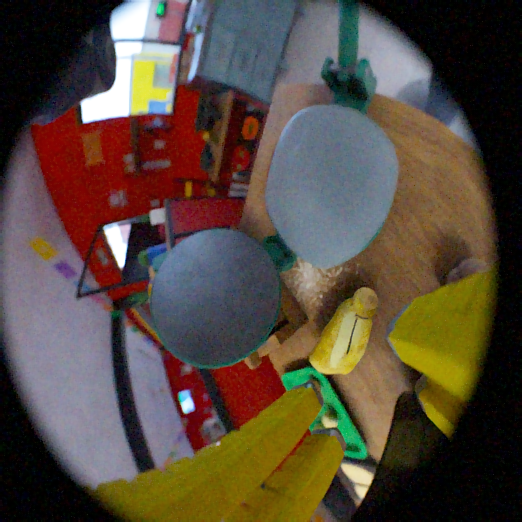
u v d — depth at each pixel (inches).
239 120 50.22
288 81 28.44
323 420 6.69
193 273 7.17
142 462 24.32
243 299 6.46
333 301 7.19
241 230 13.87
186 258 7.73
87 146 21.75
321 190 5.53
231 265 7.56
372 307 4.03
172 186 57.56
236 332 5.57
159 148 42.26
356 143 3.43
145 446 32.57
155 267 7.46
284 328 8.17
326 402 7.66
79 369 24.33
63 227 28.91
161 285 6.63
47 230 18.60
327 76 2.45
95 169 29.37
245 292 6.67
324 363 5.82
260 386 14.60
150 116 31.24
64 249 29.95
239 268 7.47
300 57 20.14
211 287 6.75
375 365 4.66
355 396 5.57
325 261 6.15
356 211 4.32
